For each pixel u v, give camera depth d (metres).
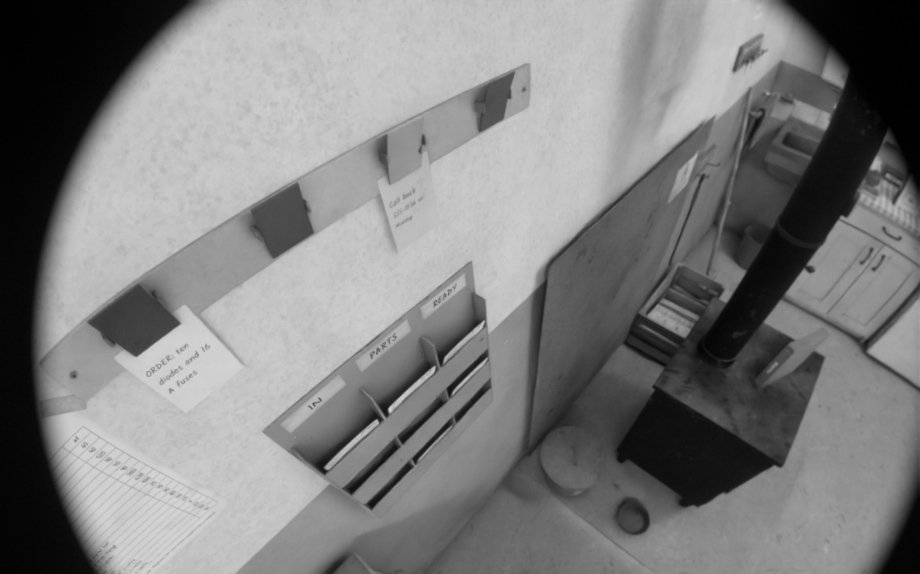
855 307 2.076
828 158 0.702
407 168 0.434
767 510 1.690
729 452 1.244
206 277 0.329
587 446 1.664
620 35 0.624
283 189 0.343
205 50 0.240
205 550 0.513
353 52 0.326
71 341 0.259
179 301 0.320
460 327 0.739
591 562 1.630
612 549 1.655
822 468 1.780
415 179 0.458
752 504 1.713
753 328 1.110
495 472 1.632
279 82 0.295
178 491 0.426
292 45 0.285
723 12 0.914
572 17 0.511
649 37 0.700
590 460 1.627
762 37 1.294
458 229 0.584
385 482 0.778
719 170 1.985
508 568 1.635
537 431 1.695
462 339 0.771
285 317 0.430
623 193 1.040
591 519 1.731
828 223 0.789
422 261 0.560
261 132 0.307
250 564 0.619
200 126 0.268
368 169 0.401
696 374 1.277
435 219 0.522
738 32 1.092
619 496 1.782
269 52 0.275
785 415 1.172
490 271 0.722
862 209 1.737
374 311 0.538
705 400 1.221
